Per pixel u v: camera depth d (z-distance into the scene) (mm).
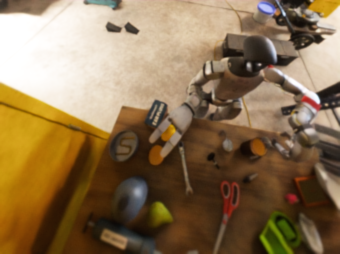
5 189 392
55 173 558
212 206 564
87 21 2239
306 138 530
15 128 391
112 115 1472
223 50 2106
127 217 427
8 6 2263
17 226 443
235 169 642
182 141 686
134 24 2304
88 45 1967
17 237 449
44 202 529
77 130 647
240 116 1596
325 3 2599
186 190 580
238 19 2661
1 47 1814
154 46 2073
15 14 2176
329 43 2509
